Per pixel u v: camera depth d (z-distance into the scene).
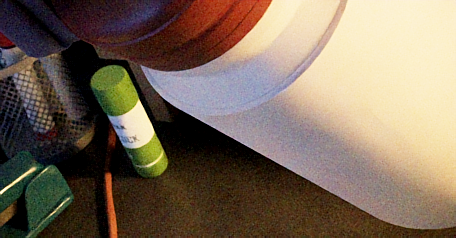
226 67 0.142
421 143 0.167
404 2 0.148
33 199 0.625
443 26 0.157
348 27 0.140
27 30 0.145
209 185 0.627
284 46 0.140
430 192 0.183
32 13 0.143
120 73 0.593
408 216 0.197
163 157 0.644
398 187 0.179
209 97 0.148
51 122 0.660
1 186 0.610
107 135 0.691
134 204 0.633
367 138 0.159
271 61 0.141
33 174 0.623
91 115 0.703
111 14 0.128
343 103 0.149
